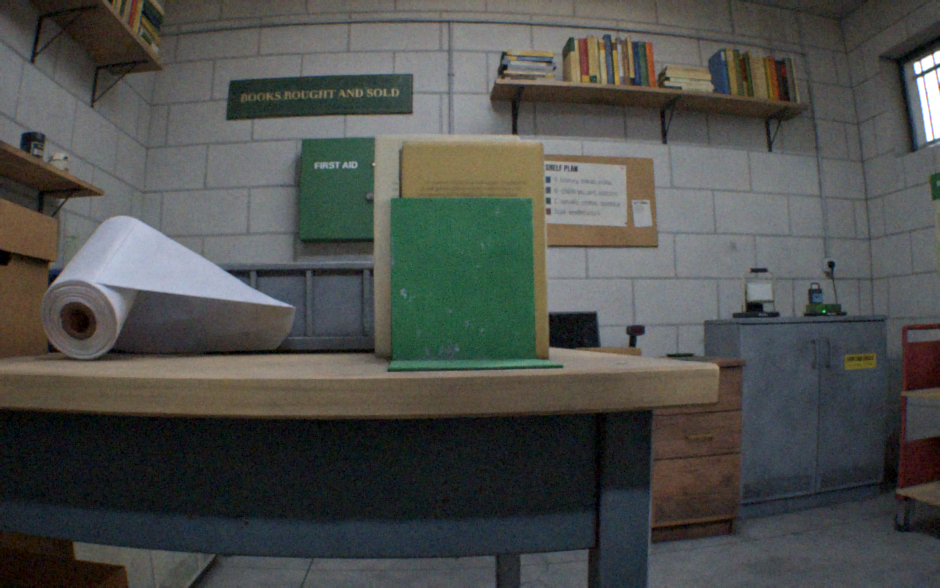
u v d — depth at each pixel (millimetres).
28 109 1887
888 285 3305
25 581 783
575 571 2406
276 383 444
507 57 3038
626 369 470
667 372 471
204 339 846
